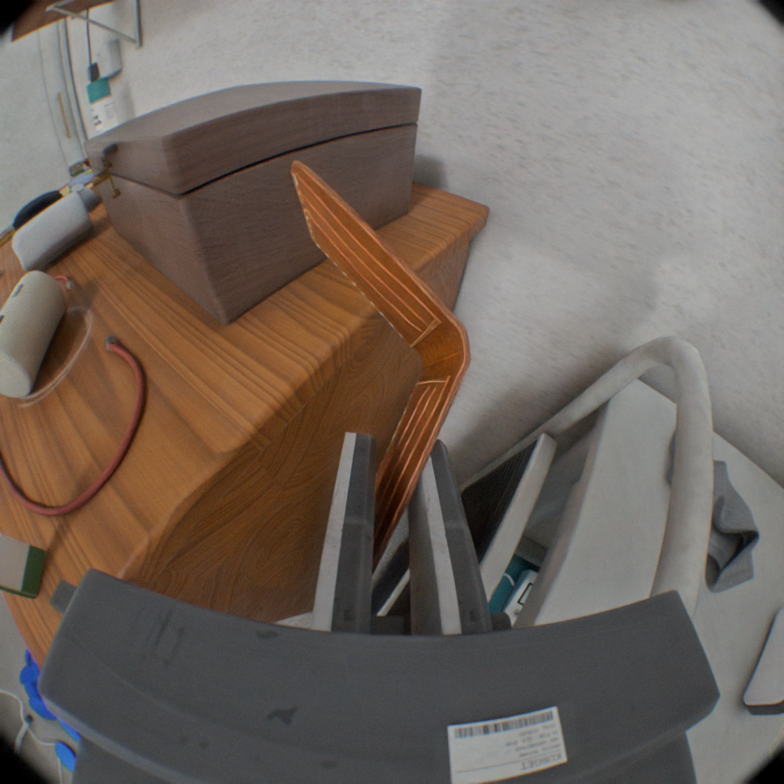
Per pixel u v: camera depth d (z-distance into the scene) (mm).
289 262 172
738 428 258
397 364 303
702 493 99
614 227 235
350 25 199
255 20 214
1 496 85
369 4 173
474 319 409
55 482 100
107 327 157
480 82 203
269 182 129
